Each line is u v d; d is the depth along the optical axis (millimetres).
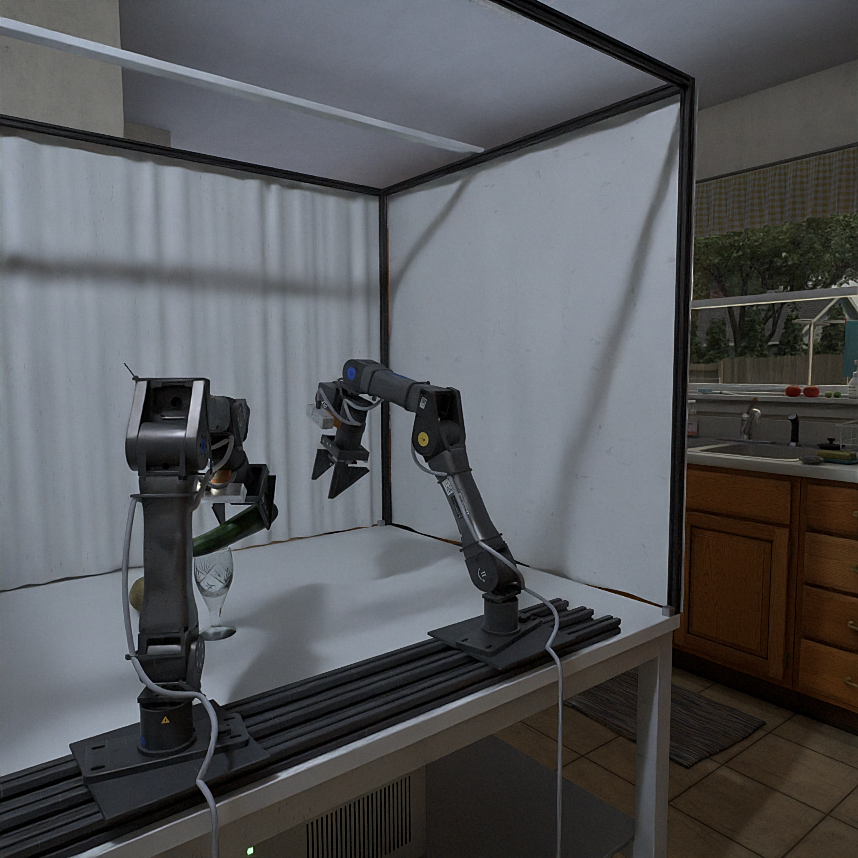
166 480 831
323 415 1365
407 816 1370
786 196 2831
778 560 2370
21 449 1591
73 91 1982
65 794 767
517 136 3509
